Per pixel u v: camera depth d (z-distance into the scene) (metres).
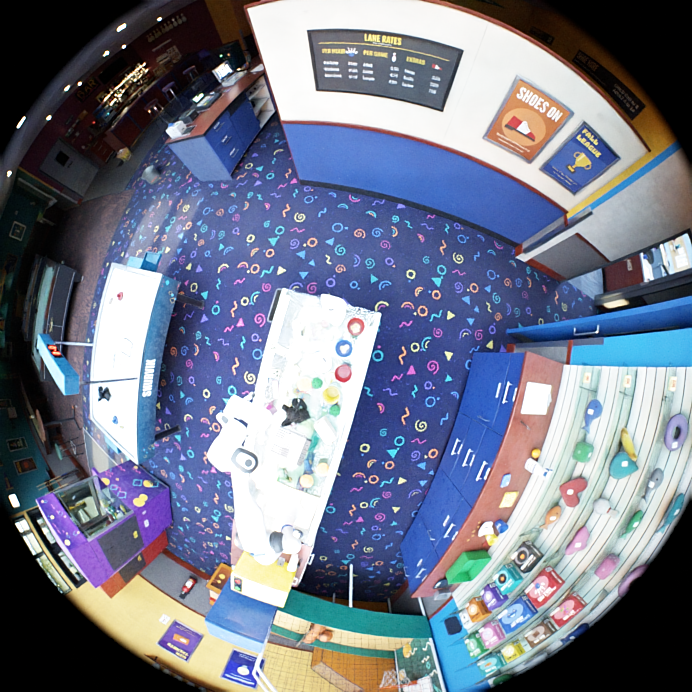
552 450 1.032
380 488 2.017
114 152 2.835
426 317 2.156
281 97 1.122
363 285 2.204
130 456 1.328
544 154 0.892
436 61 0.611
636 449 0.352
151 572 1.250
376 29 0.477
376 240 2.241
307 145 1.678
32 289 1.782
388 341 2.149
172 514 2.023
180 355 2.213
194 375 2.187
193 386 2.177
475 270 2.180
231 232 2.317
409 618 0.998
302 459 1.152
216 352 2.199
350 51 0.673
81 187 2.521
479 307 2.144
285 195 2.332
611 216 0.802
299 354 1.192
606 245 1.093
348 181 2.125
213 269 2.284
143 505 1.462
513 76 0.470
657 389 0.324
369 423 2.087
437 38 0.440
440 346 2.126
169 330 2.245
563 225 1.321
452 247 2.210
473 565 1.043
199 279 2.282
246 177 2.389
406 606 1.402
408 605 1.391
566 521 0.592
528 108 0.628
